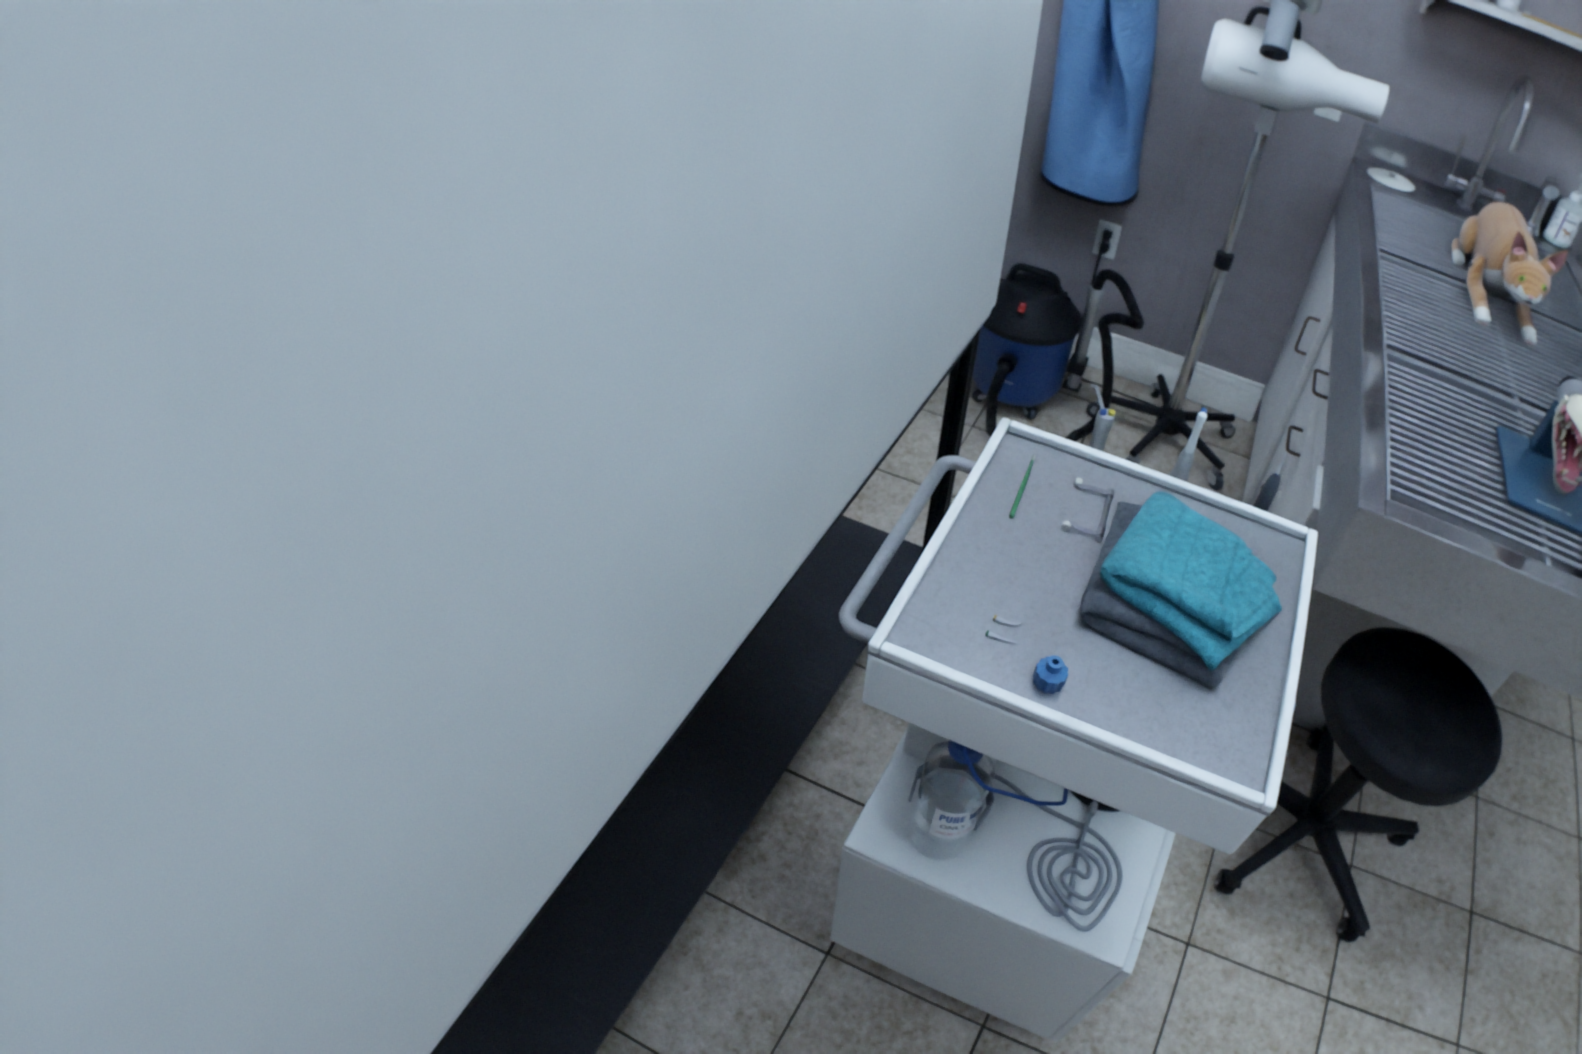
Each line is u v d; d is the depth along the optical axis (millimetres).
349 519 422
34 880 303
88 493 286
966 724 866
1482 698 1317
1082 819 1212
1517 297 1326
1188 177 2270
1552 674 1036
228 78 273
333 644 441
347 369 386
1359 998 1452
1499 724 1288
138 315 281
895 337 1073
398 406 425
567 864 797
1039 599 911
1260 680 839
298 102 305
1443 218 1774
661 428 668
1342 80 1656
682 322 637
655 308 599
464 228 417
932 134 928
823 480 1034
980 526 981
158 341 293
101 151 242
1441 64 1722
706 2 504
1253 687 834
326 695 448
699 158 571
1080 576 933
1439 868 1626
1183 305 2535
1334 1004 1449
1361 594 1135
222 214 296
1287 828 1715
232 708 389
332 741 463
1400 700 1318
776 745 1604
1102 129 2226
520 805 681
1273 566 947
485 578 543
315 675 435
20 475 257
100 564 300
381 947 567
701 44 519
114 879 345
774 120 634
